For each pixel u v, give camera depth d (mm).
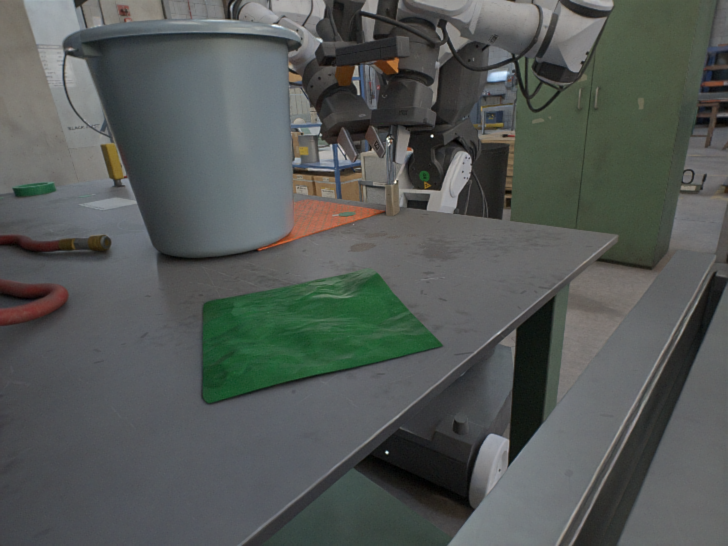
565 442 199
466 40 949
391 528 923
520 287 430
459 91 1029
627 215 2640
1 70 2055
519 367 624
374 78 11855
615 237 555
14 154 2152
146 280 523
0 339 401
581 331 2047
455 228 642
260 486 223
